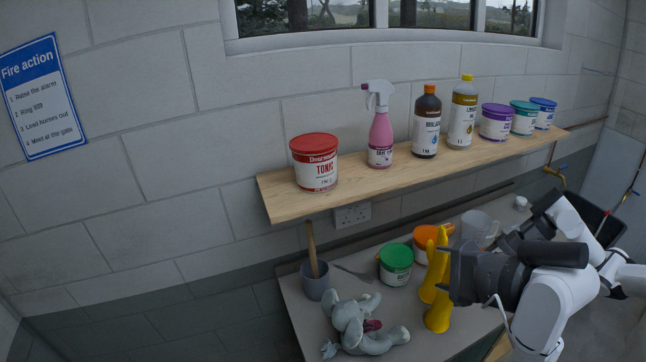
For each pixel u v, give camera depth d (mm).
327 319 877
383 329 830
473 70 966
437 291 786
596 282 280
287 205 679
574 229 638
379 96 724
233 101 710
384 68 831
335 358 755
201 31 599
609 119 1666
